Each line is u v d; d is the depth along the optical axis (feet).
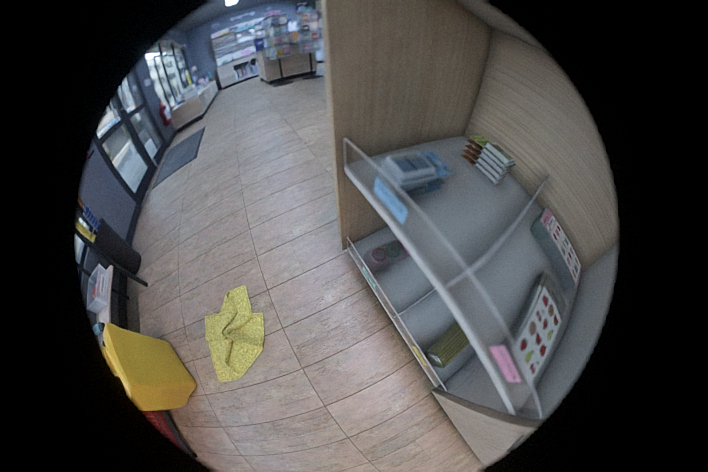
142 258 2.420
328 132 4.281
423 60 0.719
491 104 1.045
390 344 1.889
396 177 0.898
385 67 0.713
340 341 1.926
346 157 1.149
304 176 3.365
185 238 2.689
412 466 0.837
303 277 2.350
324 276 2.357
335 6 0.339
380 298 1.853
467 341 1.331
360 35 0.512
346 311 2.118
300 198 3.067
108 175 1.633
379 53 0.628
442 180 1.045
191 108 5.941
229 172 3.616
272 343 1.888
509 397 0.395
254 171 3.546
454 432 1.085
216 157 4.076
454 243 0.874
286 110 5.429
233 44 9.028
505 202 1.039
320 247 2.577
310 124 4.601
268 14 3.928
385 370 1.723
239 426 1.167
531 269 0.757
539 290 0.613
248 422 1.236
